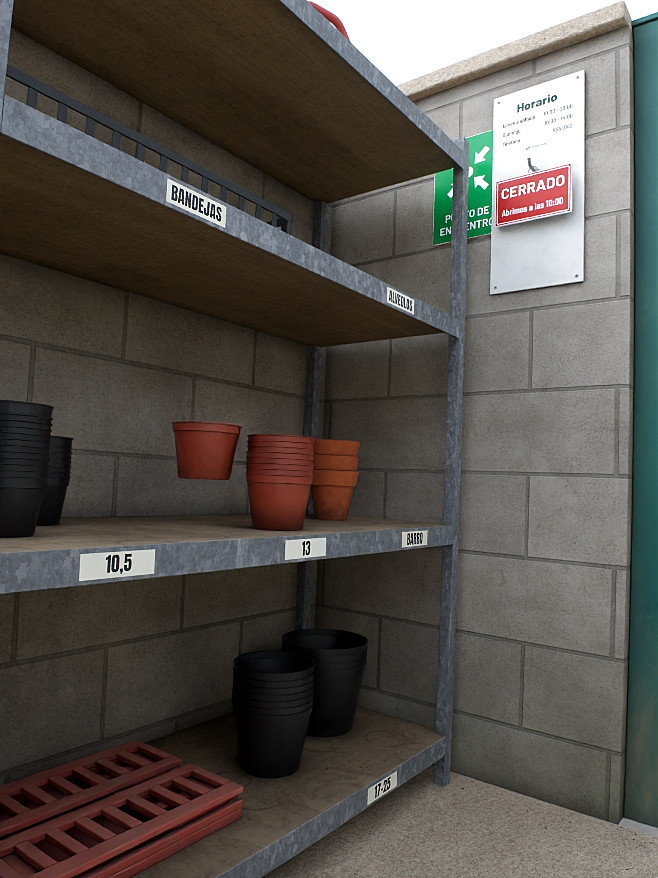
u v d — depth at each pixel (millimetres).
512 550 1547
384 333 1666
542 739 1470
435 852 1235
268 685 1253
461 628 1612
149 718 1423
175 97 1384
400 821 1348
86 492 1304
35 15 1138
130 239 1068
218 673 1589
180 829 1005
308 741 1457
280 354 1775
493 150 1643
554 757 1450
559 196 1503
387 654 1736
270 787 1228
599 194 1480
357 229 1901
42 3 1107
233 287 1318
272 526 1163
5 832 936
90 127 838
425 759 1438
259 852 1009
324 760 1360
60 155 745
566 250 1511
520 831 1322
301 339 1779
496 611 1560
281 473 1154
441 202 1731
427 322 1446
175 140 1484
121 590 1368
